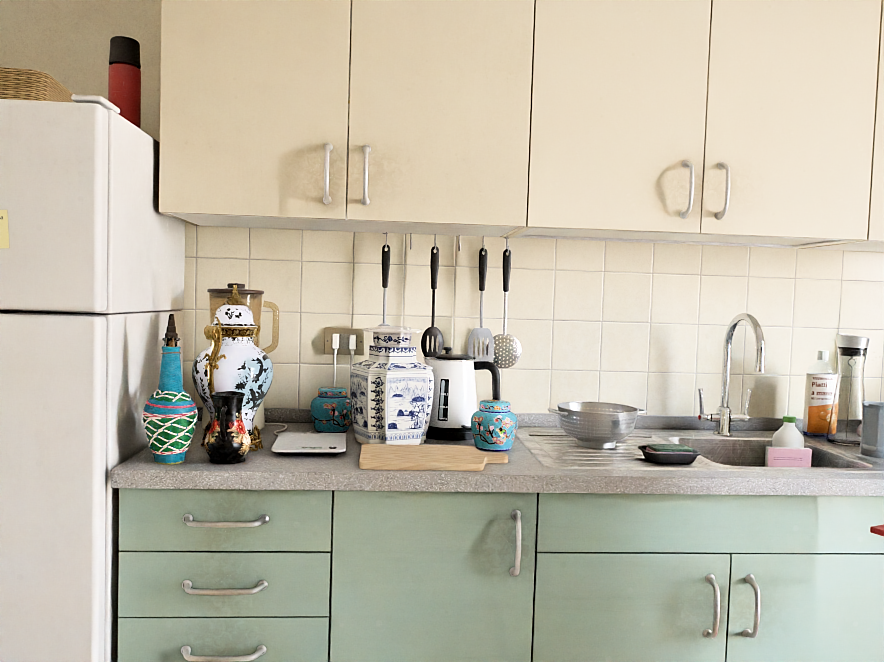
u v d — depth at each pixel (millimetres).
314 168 1789
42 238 1442
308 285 2139
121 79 1831
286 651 1595
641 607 1653
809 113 1878
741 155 1870
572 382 2216
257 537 1577
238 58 1761
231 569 1576
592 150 1839
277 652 1594
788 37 1862
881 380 2292
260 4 1758
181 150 1762
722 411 2119
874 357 2286
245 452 1606
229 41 1757
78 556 1481
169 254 1919
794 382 2271
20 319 1448
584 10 1819
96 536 1485
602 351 2218
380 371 1799
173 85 1752
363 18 1778
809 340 2267
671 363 2237
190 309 2117
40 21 2047
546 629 1638
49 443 1464
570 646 1645
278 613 1589
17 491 1465
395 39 1787
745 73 1859
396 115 1797
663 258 2217
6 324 1446
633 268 2212
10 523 1467
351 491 1587
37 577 1477
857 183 1898
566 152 1834
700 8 1841
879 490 1639
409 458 1629
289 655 1596
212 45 1754
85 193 1444
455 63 1801
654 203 1859
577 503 1628
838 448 1995
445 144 1810
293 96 1775
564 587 1636
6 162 1429
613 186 1848
